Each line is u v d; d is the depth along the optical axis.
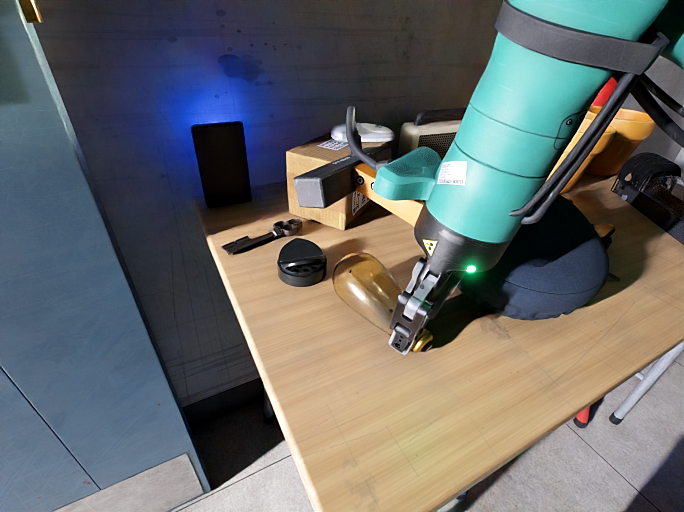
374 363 0.355
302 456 0.278
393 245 0.537
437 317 0.412
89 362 0.532
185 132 0.605
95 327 0.506
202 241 0.727
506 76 0.201
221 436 1.005
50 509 0.655
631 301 0.450
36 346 0.481
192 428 1.021
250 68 0.600
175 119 0.587
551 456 0.995
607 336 0.398
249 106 0.631
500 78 0.204
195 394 0.954
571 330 0.404
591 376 0.352
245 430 1.022
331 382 0.335
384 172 0.263
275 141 0.687
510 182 0.227
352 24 0.640
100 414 0.593
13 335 0.459
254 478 0.919
